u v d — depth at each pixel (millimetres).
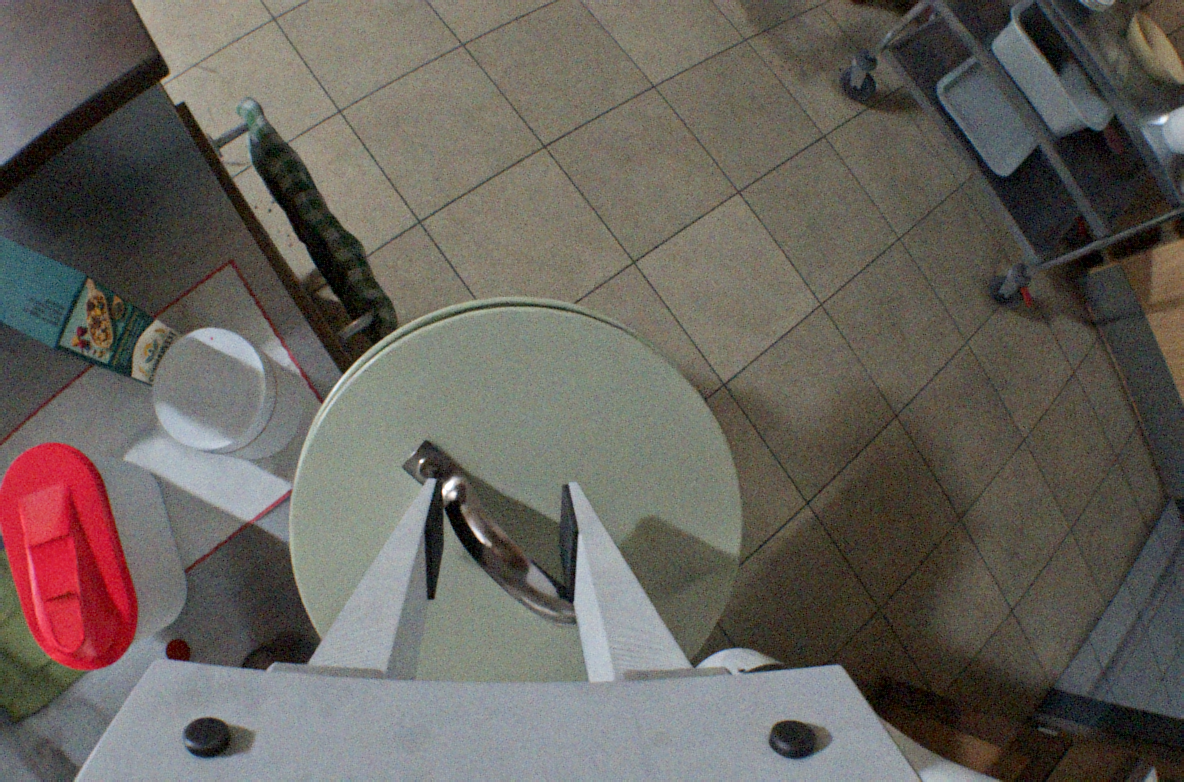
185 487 640
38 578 443
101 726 577
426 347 202
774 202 1874
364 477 203
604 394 212
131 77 517
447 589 211
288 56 1631
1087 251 1581
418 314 1615
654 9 1892
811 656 1707
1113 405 2104
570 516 182
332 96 1643
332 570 204
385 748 72
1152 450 2116
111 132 571
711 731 79
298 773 66
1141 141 1249
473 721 79
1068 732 1659
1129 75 1277
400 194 1648
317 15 1664
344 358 726
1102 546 2006
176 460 641
